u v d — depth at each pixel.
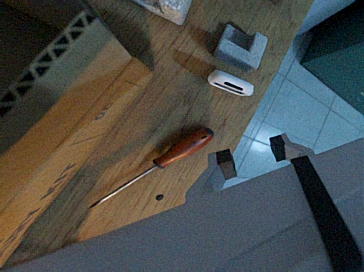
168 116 0.241
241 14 0.290
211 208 0.082
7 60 0.162
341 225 0.069
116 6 0.203
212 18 0.264
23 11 0.150
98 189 0.206
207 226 0.076
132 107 0.218
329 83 1.404
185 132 0.254
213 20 0.265
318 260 0.058
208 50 0.264
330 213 0.074
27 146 0.080
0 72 0.160
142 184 0.230
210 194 0.090
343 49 0.929
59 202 0.189
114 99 0.159
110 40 0.084
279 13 0.332
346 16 1.088
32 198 0.136
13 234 0.146
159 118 0.235
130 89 0.180
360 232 0.079
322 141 1.527
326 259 0.059
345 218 0.086
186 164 0.258
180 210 0.081
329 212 0.075
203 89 0.264
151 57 0.225
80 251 0.065
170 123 0.243
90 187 0.202
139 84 0.196
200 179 0.105
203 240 0.071
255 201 0.087
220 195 0.089
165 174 0.244
